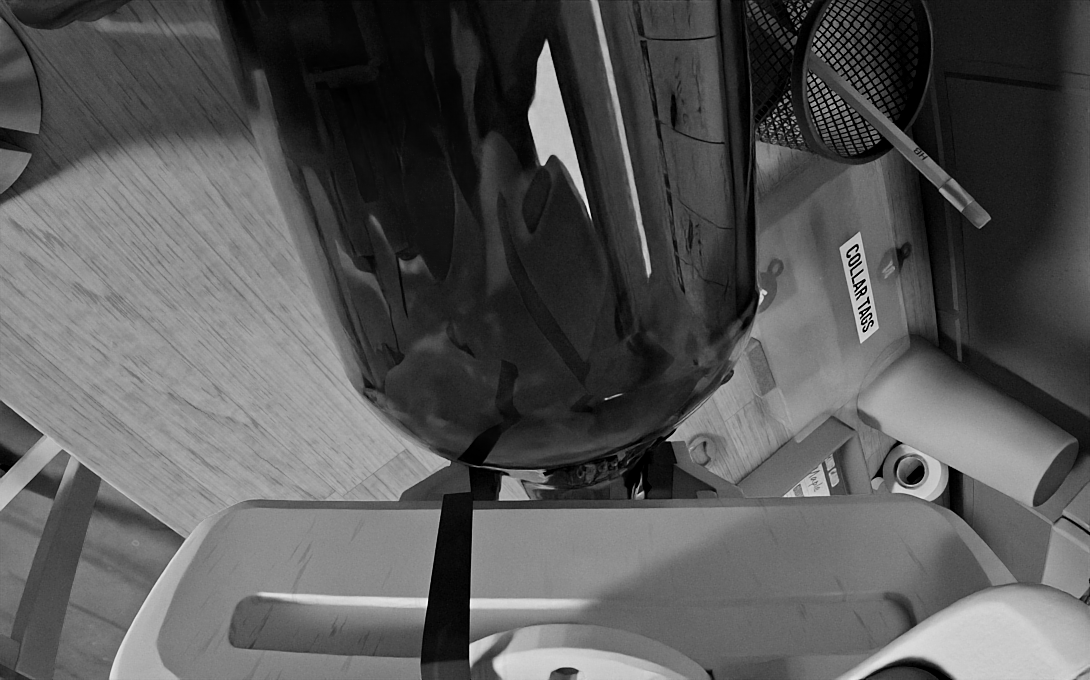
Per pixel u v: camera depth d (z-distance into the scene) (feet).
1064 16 0.882
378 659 0.373
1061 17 0.888
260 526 0.503
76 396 0.839
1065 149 1.040
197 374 0.904
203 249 0.838
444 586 0.390
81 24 0.667
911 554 0.440
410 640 0.398
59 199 0.734
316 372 0.983
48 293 0.771
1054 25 0.909
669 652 0.341
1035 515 1.821
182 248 0.825
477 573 0.446
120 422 0.881
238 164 0.813
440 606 0.367
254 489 1.021
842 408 1.640
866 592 0.410
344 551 0.472
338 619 0.416
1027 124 1.081
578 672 0.343
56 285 0.771
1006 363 1.547
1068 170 1.061
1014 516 1.934
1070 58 0.921
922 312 1.621
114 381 0.855
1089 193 1.048
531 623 0.410
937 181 0.809
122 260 0.797
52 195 0.728
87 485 2.314
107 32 0.683
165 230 0.806
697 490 0.603
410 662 0.371
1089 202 1.060
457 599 0.374
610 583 0.432
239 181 0.822
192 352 0.888
